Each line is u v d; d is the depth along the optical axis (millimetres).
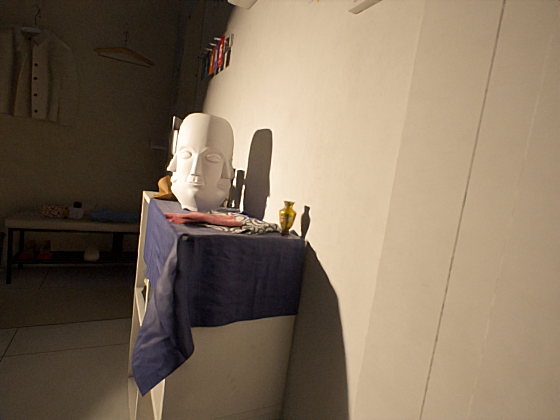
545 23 310
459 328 365
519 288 314
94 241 2611
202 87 1721
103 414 1173
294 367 735
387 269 462
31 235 2419
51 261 2228
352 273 585
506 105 337
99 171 2547
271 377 736
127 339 1667
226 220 730
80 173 2493
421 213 418
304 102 775
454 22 395
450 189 385
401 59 517
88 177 2520
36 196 2394
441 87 405
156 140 2407
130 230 2370
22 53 2074
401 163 452
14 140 2285
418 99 434
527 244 311
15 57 2085
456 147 382
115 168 2593
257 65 1055
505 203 331
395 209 456
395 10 535
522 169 319
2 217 2325
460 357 362
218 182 896
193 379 652
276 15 950
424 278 408
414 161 433
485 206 349
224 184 908
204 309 630
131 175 2652
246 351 696
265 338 712
